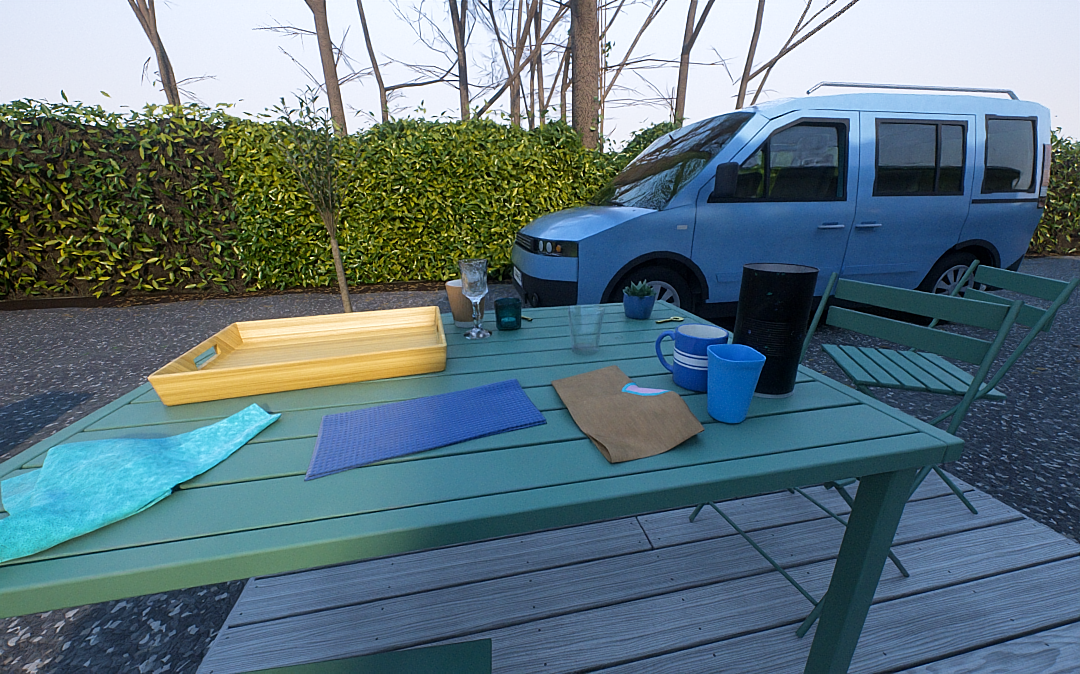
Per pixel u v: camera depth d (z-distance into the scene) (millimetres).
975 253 3340
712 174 2514
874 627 973
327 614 1023
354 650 938
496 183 5190
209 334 3365
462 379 689
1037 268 5982
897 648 927
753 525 1286
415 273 5539
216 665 912
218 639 969
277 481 437
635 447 485
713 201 2544
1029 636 948
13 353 2976
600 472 444
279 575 1142
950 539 1222
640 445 490
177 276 4973
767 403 592
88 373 2587
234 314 3999
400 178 5036
